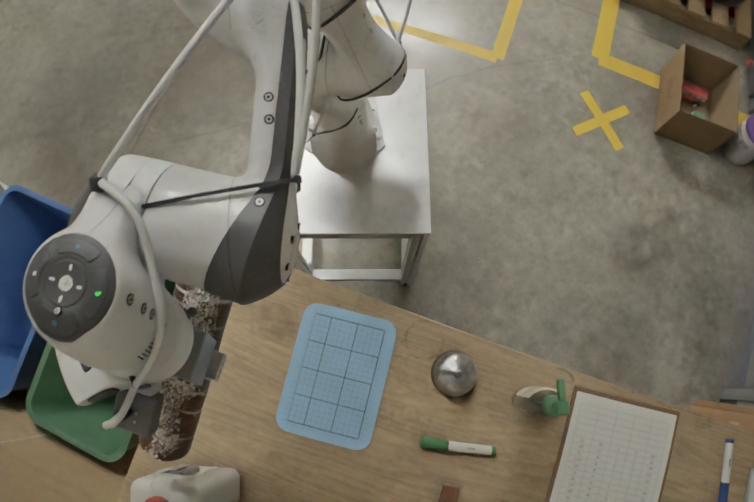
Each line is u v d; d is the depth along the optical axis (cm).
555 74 204.5
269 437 83.5
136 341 32.7
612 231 186.2
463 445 81.7
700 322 176.4
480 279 181.6
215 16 32.5
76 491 85.8
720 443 82.0
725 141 181.6
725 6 203.8
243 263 34.5
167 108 200.8
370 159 111.2
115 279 29.3
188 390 56.1
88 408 123.8
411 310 178.8
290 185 38.1
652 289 180.1
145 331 33.3
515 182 191.4
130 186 34.6
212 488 69.7
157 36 210.9
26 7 218.7
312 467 82.2
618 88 203.0
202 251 34.7
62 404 114.7
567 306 178.7
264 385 85.9
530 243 185.0
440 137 196.4
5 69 208.7
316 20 32.6
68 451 101.9
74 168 194.1
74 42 211.4
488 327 177.0
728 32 202.9
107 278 29.0
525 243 185.1
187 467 73.1
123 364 33.9
